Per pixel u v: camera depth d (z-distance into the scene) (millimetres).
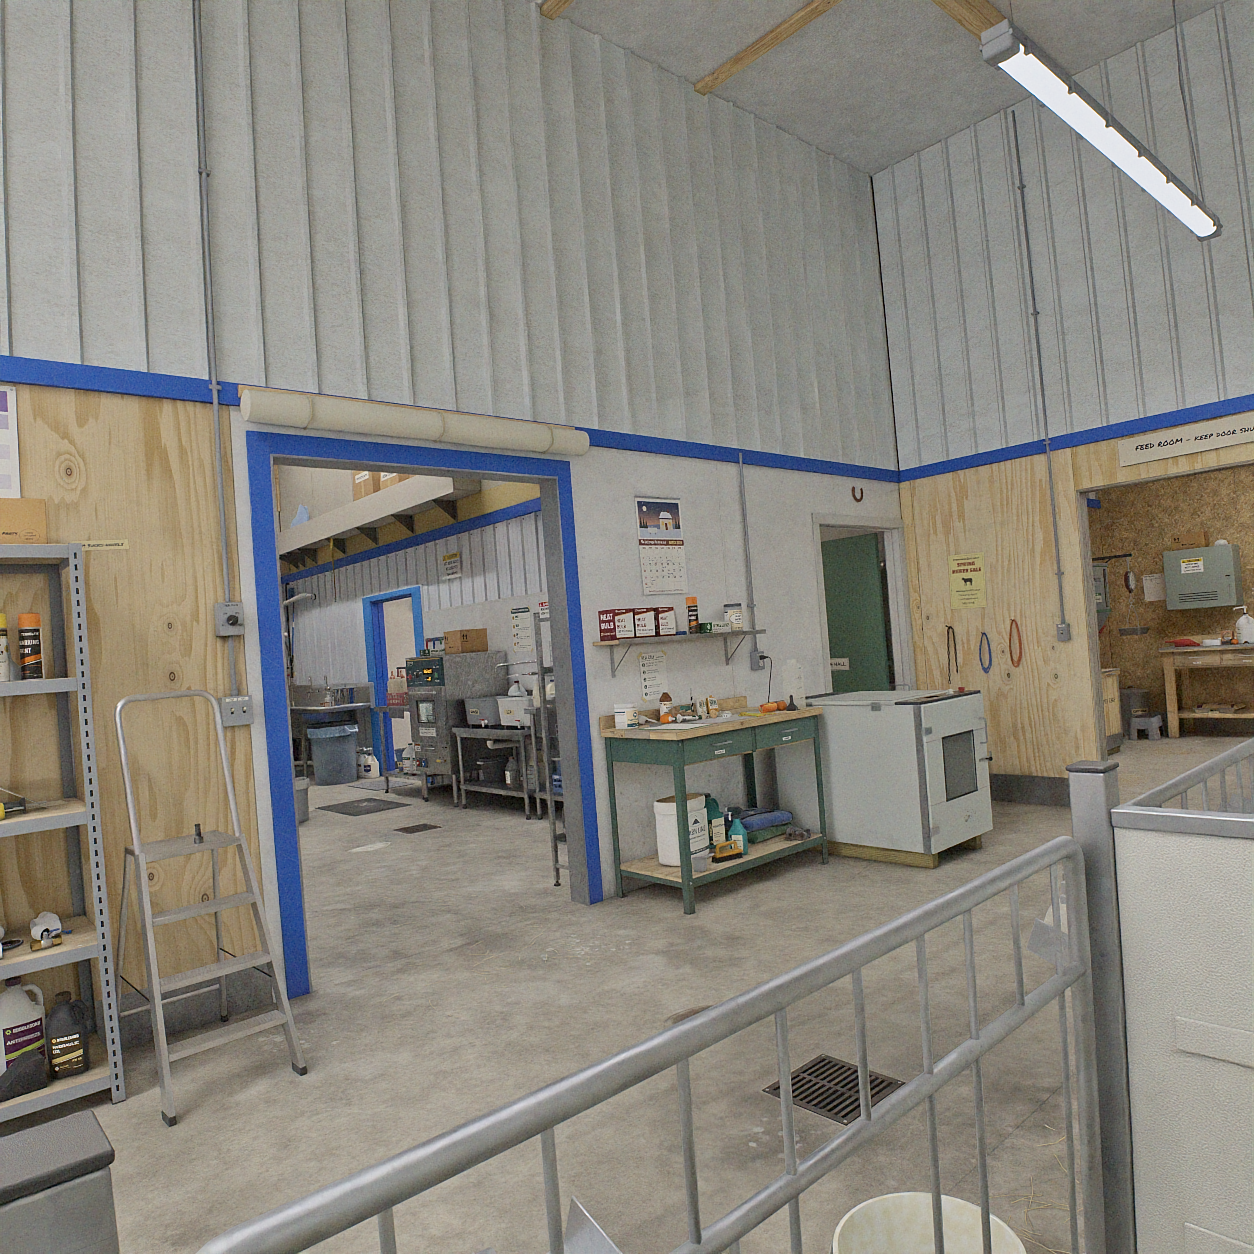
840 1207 1995
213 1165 2350
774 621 5745
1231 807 2409
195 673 3408
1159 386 5423
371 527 10232
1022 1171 2063
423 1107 2606
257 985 3482
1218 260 5133
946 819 4766
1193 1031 1098
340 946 4195
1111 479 5671
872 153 6534
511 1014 3255
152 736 3292
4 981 2927
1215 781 6356
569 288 4777
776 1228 1941
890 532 6833
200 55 3507
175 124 3464
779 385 5937
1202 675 8862
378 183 4052
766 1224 1958
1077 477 5833
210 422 3500
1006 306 6129
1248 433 5057
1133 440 5538
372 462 3940
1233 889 1063
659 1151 2287
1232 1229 1071
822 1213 1979
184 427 3433
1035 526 6063
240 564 3547
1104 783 1163
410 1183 510
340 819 7731
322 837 6961
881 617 6949
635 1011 3201
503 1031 3110
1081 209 5690
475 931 4287
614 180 5049
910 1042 2781
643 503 5035
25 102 3113
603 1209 2059
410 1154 522
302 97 3813
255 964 2892
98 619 3195
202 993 3344
